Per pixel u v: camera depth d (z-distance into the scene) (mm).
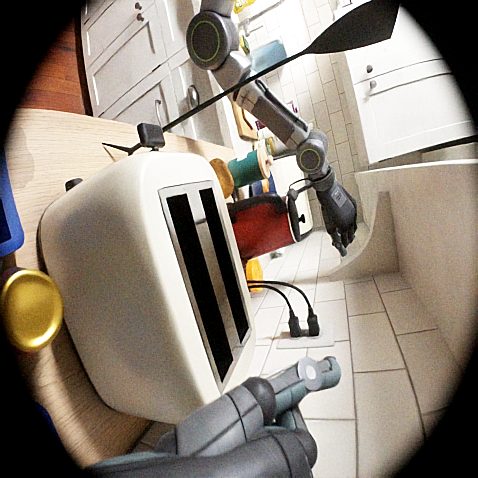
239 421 106
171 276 187
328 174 557
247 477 87
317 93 1253
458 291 244
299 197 1198
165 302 181
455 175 214
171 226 196
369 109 916
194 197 236
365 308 466
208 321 254
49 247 224
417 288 426
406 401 245
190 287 206
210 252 246
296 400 136
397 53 825
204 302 249
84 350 241
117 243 180
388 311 427
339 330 429
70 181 251
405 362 300
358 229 1086
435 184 272
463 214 210
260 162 724
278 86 1327
